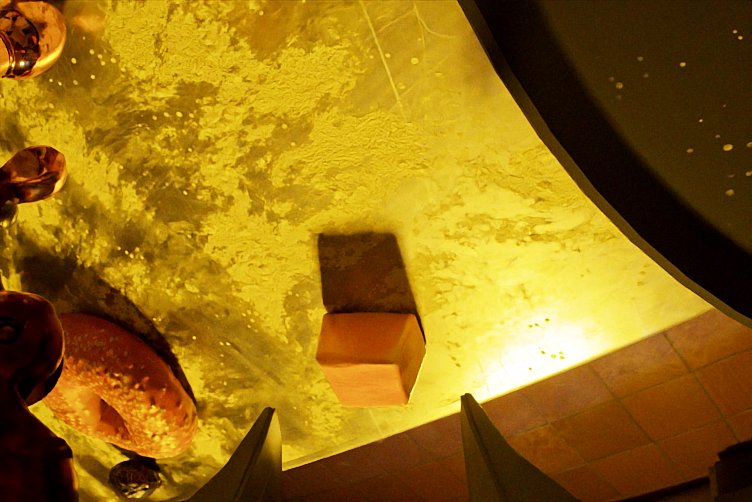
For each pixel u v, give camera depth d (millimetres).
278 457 148
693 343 1279
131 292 236
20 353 93
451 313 194
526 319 187
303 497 2218
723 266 149
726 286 149
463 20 137
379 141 163
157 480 327
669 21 122
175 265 218
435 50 143
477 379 210
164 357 258
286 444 273
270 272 205
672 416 1434
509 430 1636
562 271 172
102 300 247
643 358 1346
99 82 177
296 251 196
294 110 164
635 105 136
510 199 163
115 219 213
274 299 213
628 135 141
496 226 170
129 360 239
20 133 201
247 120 171
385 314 199
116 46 167
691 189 144
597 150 140
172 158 188
